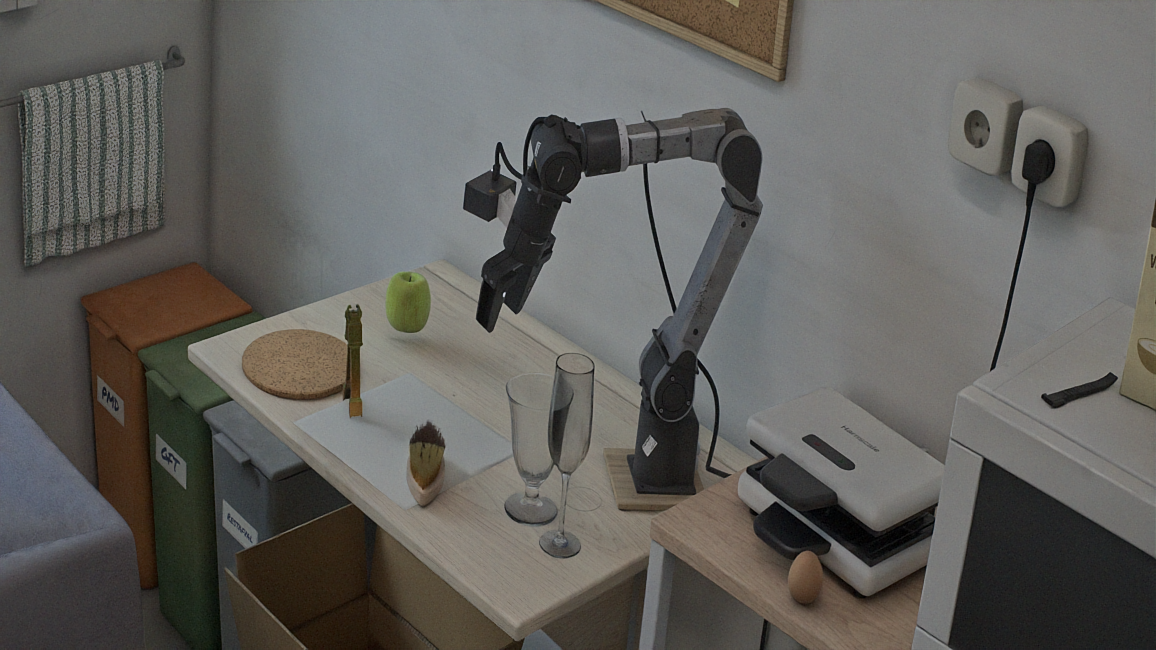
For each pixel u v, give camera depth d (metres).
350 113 2.979
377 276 3.003
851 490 1.822
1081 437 1.539
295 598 2.754
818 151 2.201
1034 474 1.543
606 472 2.302
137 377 3.114
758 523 1.873
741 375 2.378
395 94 2.869
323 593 2.800
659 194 2.437
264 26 3.146
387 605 2.851
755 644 2.450
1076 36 1.873
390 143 2.904
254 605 2.550
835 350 2.239
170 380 2.979
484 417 2.393
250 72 3.211
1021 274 1.992
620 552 2.135
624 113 2.461
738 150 2.098
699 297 2.183
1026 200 1.898
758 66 2.229
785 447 1.896
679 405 2.207
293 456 2.808
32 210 3.008
